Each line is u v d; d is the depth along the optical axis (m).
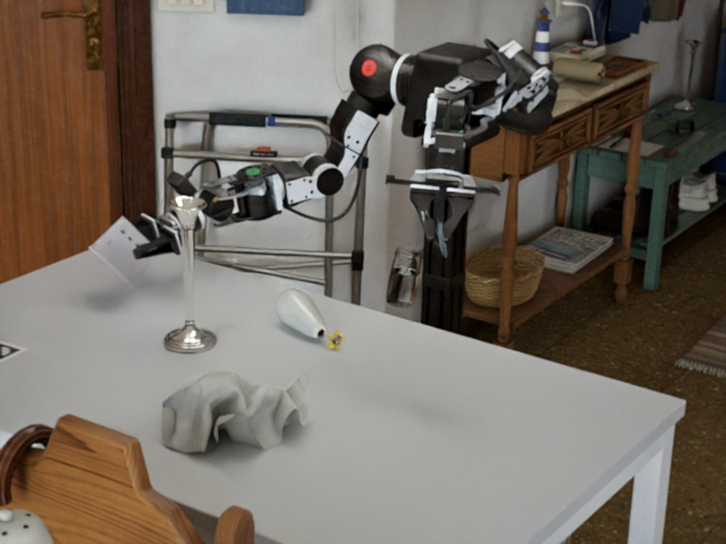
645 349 4.519
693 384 4.296
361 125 2.790
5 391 2.326
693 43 5.362
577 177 5.000
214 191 2.728
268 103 3.946
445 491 2.067
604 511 3.612
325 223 3.956
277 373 2.411
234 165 4.012
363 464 2.133
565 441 2.215
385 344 2.528
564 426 2.260
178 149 4.000
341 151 2.801
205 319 2.610
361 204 3.906
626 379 4.316
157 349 2.487
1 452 1.852
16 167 4.034
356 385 2.376
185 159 4.010
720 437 3.991
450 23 4.103
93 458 1.810
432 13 4.010
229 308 2.659
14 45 3.912
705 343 4.551
